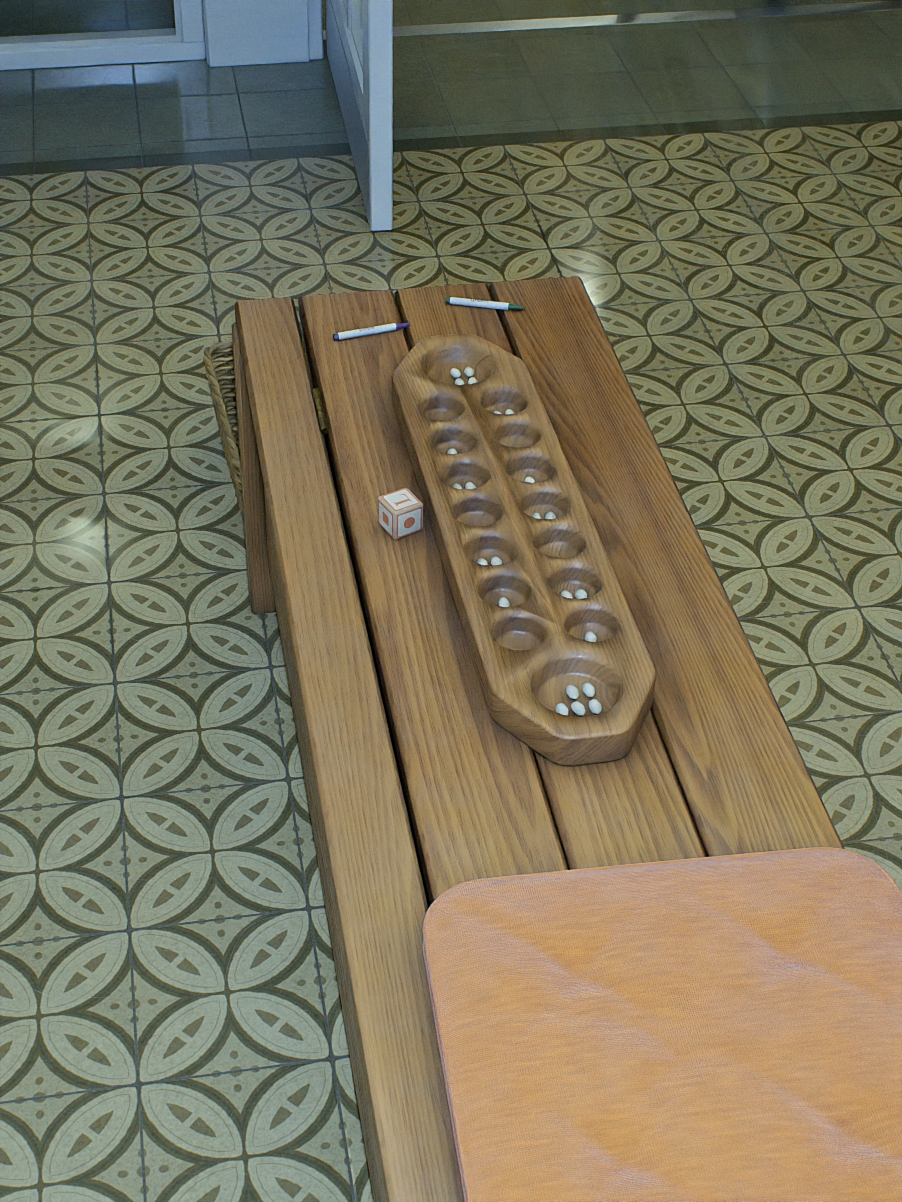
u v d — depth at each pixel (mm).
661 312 3063
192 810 2165
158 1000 1951
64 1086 1866
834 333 3022
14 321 3003
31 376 2877
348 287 3107
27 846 2117
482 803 1556
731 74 3805
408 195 3367
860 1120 1281
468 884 1446
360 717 1635
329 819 1539
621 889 1432
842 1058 1311
